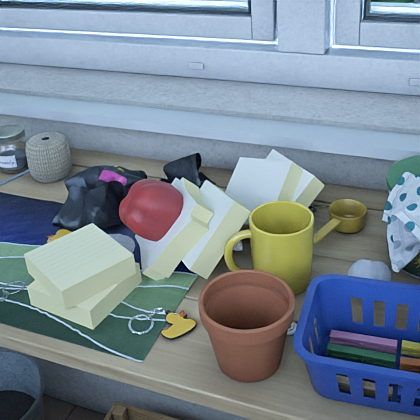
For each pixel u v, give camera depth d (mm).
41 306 786
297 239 743
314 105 1044
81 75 1259
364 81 1073
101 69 1274
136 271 812
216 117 1049
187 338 729
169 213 801
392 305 687
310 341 711
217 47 1160
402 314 740
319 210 957
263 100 1078
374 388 625
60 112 1125
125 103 1123
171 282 817
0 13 1341
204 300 669
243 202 895
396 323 727
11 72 1307
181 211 813
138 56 1226
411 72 1035
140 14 1211
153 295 801
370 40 1061
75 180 1005
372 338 687
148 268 808
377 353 667
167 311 763
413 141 924
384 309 750
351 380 601
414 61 1027
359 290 695
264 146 1051
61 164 1083
